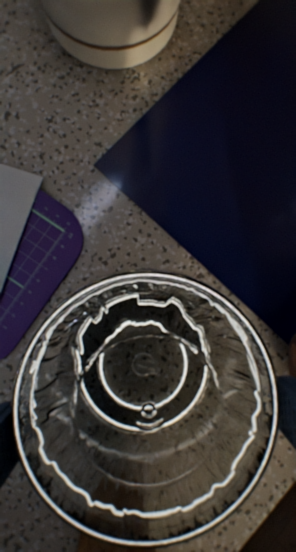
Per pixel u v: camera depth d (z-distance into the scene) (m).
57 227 0.234
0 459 0.127
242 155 0.246
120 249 0.238
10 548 0.218
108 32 0.212
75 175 0.241
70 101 0.246
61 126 0.244
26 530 0.219
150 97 0.249
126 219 0.240
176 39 0.255
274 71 0.253
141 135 0.244
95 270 0.236
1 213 0.231
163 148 0.244
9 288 0.229
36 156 0.241
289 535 1.104
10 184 0.234
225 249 0.239
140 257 0.239
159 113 0.246
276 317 0.237
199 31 0.256
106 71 0.250
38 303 0.229
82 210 0.239
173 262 0.239
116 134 0.246
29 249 0.232
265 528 1.102
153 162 0.242
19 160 0.240
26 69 0.247
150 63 0.252
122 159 0.241
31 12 0.251
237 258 0.239
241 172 0.245
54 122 0.244
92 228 0.239
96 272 0.236
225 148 0.246
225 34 0.254
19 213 0.231
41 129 0.243
